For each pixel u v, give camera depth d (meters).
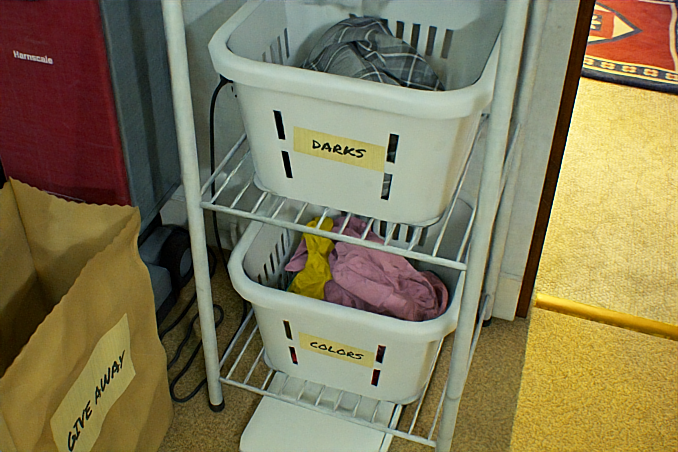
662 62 1.937
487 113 1.128
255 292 1.027
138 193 1.218
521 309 1.307
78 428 0.933
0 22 1.084
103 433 0.994
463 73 1.025
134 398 1.067
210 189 1.429
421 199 0.886
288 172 0.959
